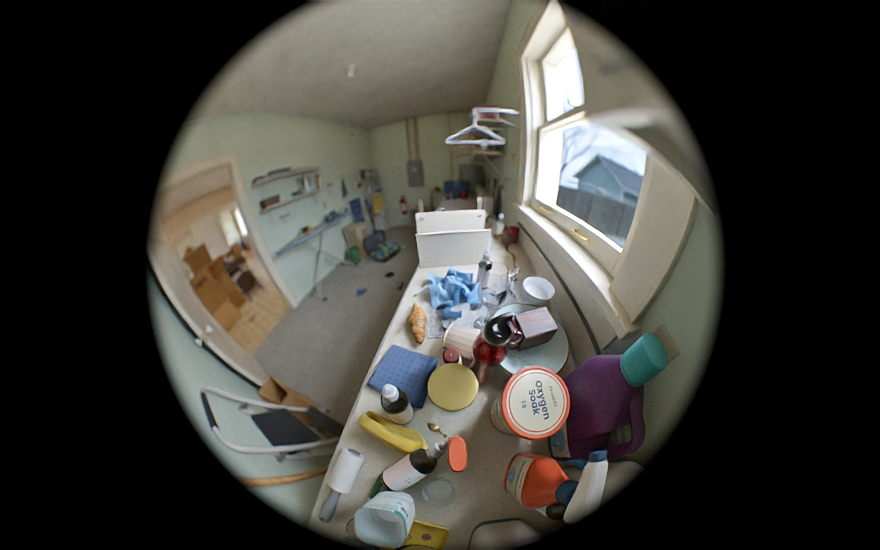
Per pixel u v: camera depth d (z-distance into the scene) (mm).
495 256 839
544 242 616
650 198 103
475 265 778
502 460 159
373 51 565
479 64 861
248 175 849
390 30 350
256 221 1094
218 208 1561
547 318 340
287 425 321
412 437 206
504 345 232
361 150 2867
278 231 1453
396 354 402
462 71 1033
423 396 303
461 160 3058
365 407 278
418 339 430
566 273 438
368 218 3613
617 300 203
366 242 2629
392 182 3610
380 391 307
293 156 1394
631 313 157
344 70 713
